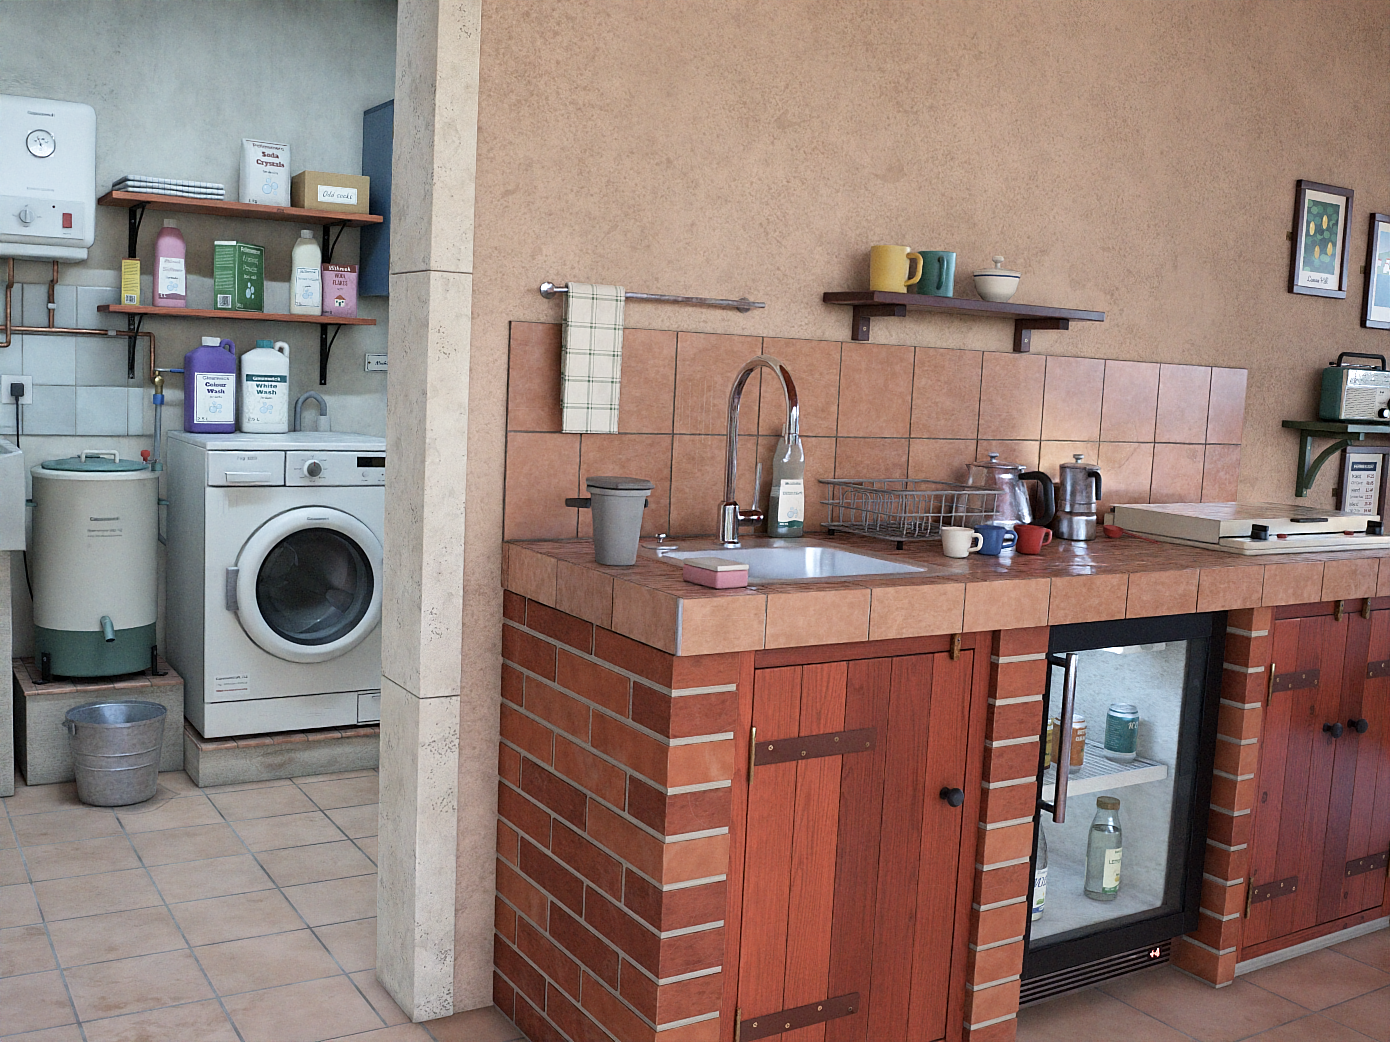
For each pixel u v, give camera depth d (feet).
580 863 7.517
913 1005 7.865
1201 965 9.402
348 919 9.822
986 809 7.916
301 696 13.058
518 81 8.002
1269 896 9.591
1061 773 8.166
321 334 14.743
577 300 8.141
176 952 9.118
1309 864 9.822
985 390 10.185
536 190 8.143
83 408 13.564
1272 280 11.870
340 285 14.315
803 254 9.213
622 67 8.345
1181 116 11.020
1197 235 11.283
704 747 6.801
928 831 7.762
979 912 7.979
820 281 9.313
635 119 8.433
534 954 8.054
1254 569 8.826
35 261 13.191
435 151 7.761
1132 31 10.617
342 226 14.133
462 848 8.389
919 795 7.692
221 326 14.199
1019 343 10.262
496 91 7.938
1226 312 11.589
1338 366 12.022
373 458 13.136
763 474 9.213
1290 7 11.597
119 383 13.716
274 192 13.816
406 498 8.221
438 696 8.190
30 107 12.222
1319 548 9.754
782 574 8.601
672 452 8.822
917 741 7.635
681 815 6.777
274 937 9.447
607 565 7.490
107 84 13.340
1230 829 9.195
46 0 12.960
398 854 8.471
